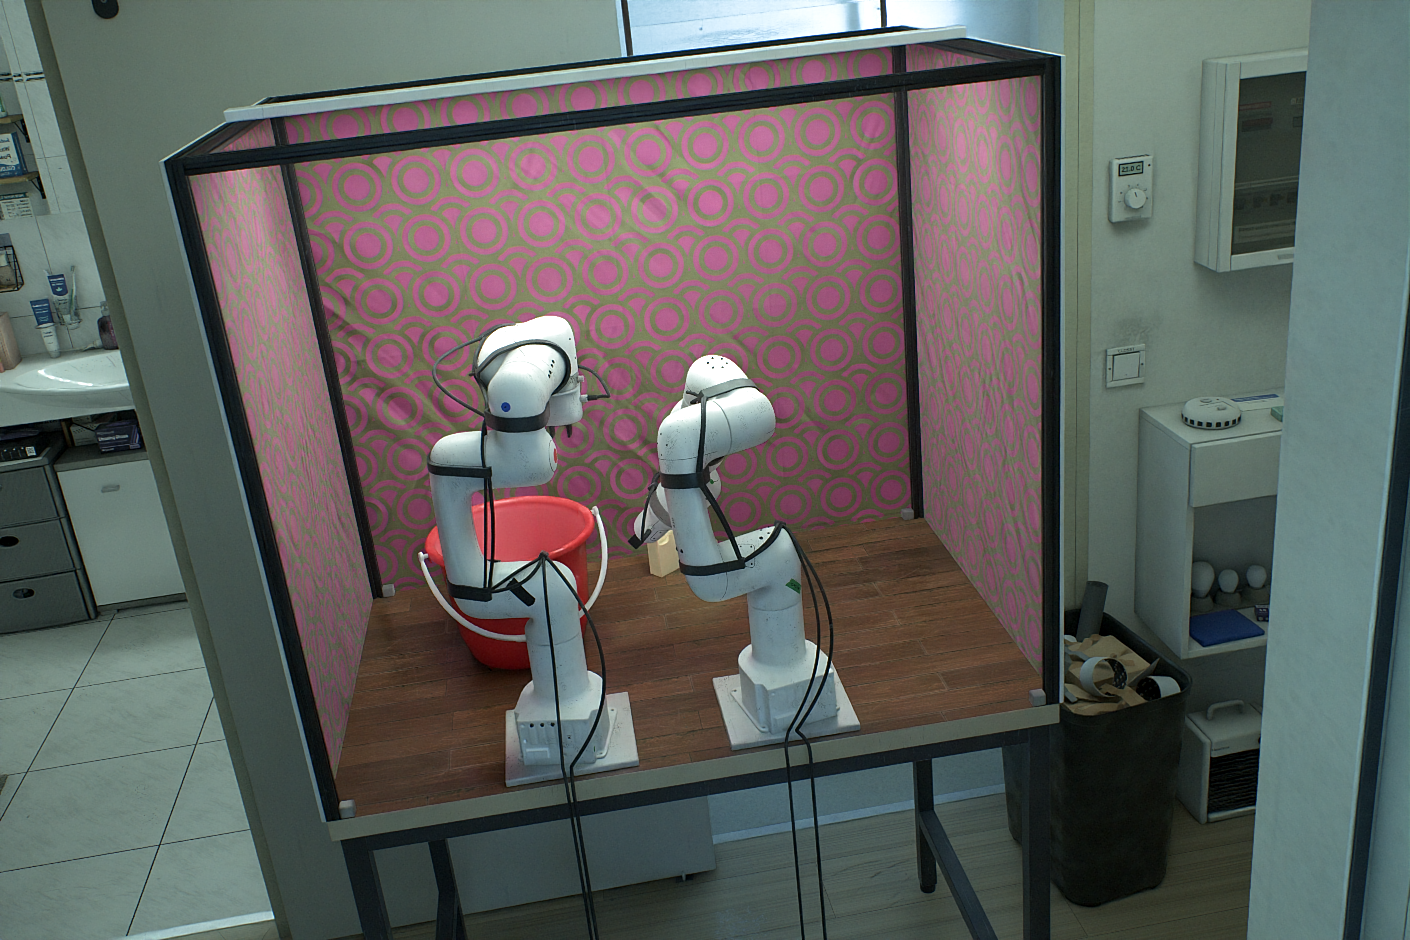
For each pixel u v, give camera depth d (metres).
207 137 1.706
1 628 4.499
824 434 2.516
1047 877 2.077
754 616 1.929
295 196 2.212
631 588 2.429
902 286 2.425
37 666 4.281
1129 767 2.663
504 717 2.063
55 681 4.175
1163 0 2.524
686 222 2.336
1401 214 0.638
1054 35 2.558
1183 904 2.783
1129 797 2.696
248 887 3.137
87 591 4.516
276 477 1.850
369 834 1.872
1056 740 2.679
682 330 2.405
